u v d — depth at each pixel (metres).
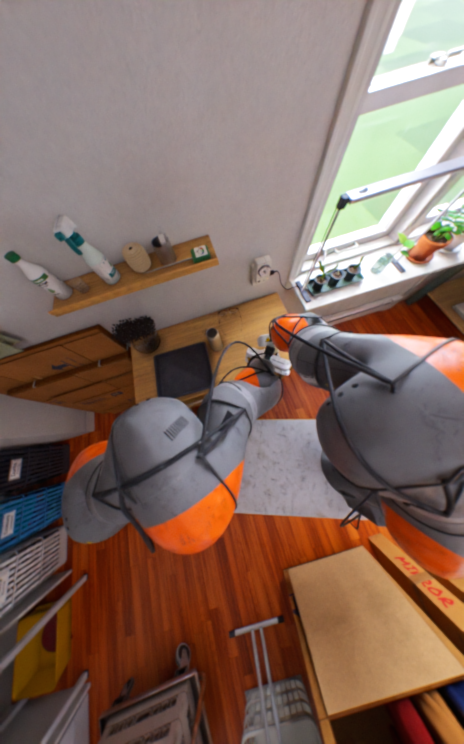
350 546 1.232
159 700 0.946
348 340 0.307
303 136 0.478
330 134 0.483
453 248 0.916
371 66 0.396
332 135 0.480
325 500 0.713
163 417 0.236
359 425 0.199
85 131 0.370
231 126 0.425
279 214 0.656
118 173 0.441
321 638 0.797
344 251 0.995
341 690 0.651
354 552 1.119
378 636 0.752
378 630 0.768
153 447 0.210
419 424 0.171
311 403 1.576
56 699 1.103
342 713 0.610
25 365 0.942
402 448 0.175
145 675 1.126
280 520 1.321
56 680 1.071
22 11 0.257
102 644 1.195
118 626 1.218
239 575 1.242
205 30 0.311
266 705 0.977
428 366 0.191
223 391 0.395
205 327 1.039
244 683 1.073
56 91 0.322
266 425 0.831
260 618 1.159
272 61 0.360
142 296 0.820
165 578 1.278
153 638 1.180
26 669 1.145
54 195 0.442
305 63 0.373
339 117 0.451
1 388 1.052
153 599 1.246
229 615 1.179
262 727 0.907
